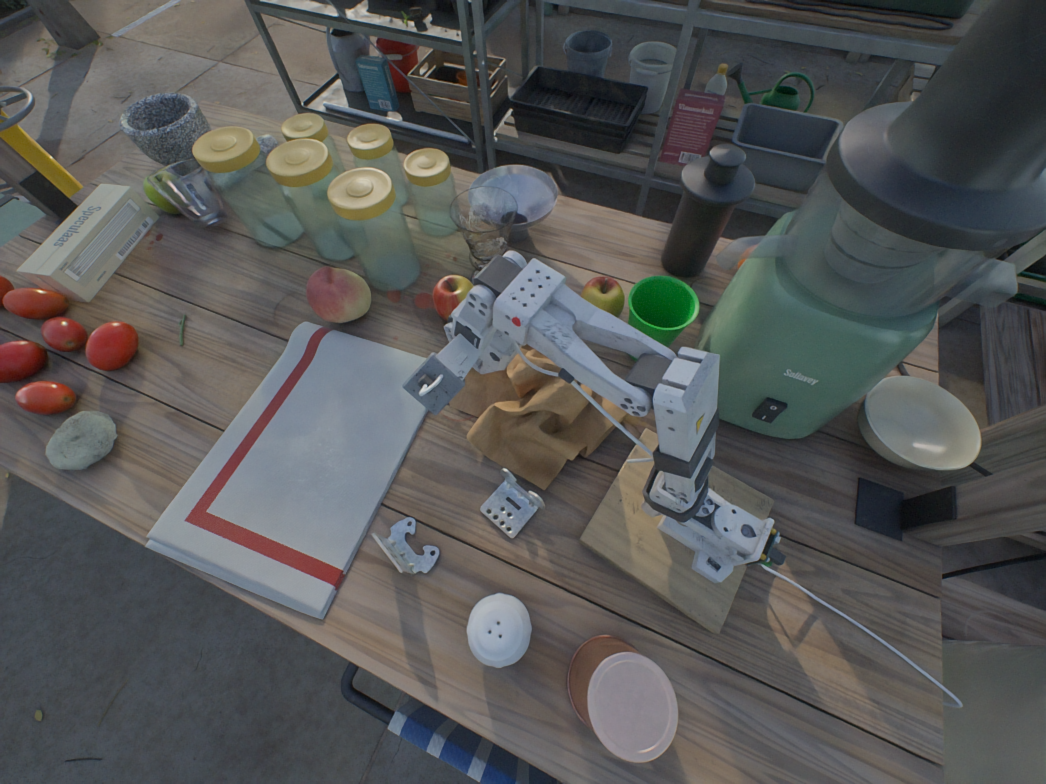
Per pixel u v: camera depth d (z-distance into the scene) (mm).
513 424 509
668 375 272
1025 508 359
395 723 463
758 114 1711
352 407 559
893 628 433
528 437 492
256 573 466
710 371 271
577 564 468
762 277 400
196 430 555
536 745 396
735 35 2749
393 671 426
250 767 1085
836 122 1632
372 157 656
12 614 1264
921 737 393
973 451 466
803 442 528
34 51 2853
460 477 517
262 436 543
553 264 677
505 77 2125
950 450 490
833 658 422
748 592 451
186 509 501
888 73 1630
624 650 342
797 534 477
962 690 584
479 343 341
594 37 1903
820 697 408
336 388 573
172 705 1150
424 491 510
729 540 392
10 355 569
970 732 546
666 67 1746
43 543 1358
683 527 446
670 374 272
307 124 677
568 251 689
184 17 3045
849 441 529
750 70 2552
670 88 1450
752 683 414
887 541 472
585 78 1858
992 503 385
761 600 447
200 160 577
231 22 2996
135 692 1166
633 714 317
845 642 428
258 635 1222
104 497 516
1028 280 1528
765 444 528
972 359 1590
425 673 424
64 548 1349
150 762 1095
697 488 354
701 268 646
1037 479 355
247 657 1197
